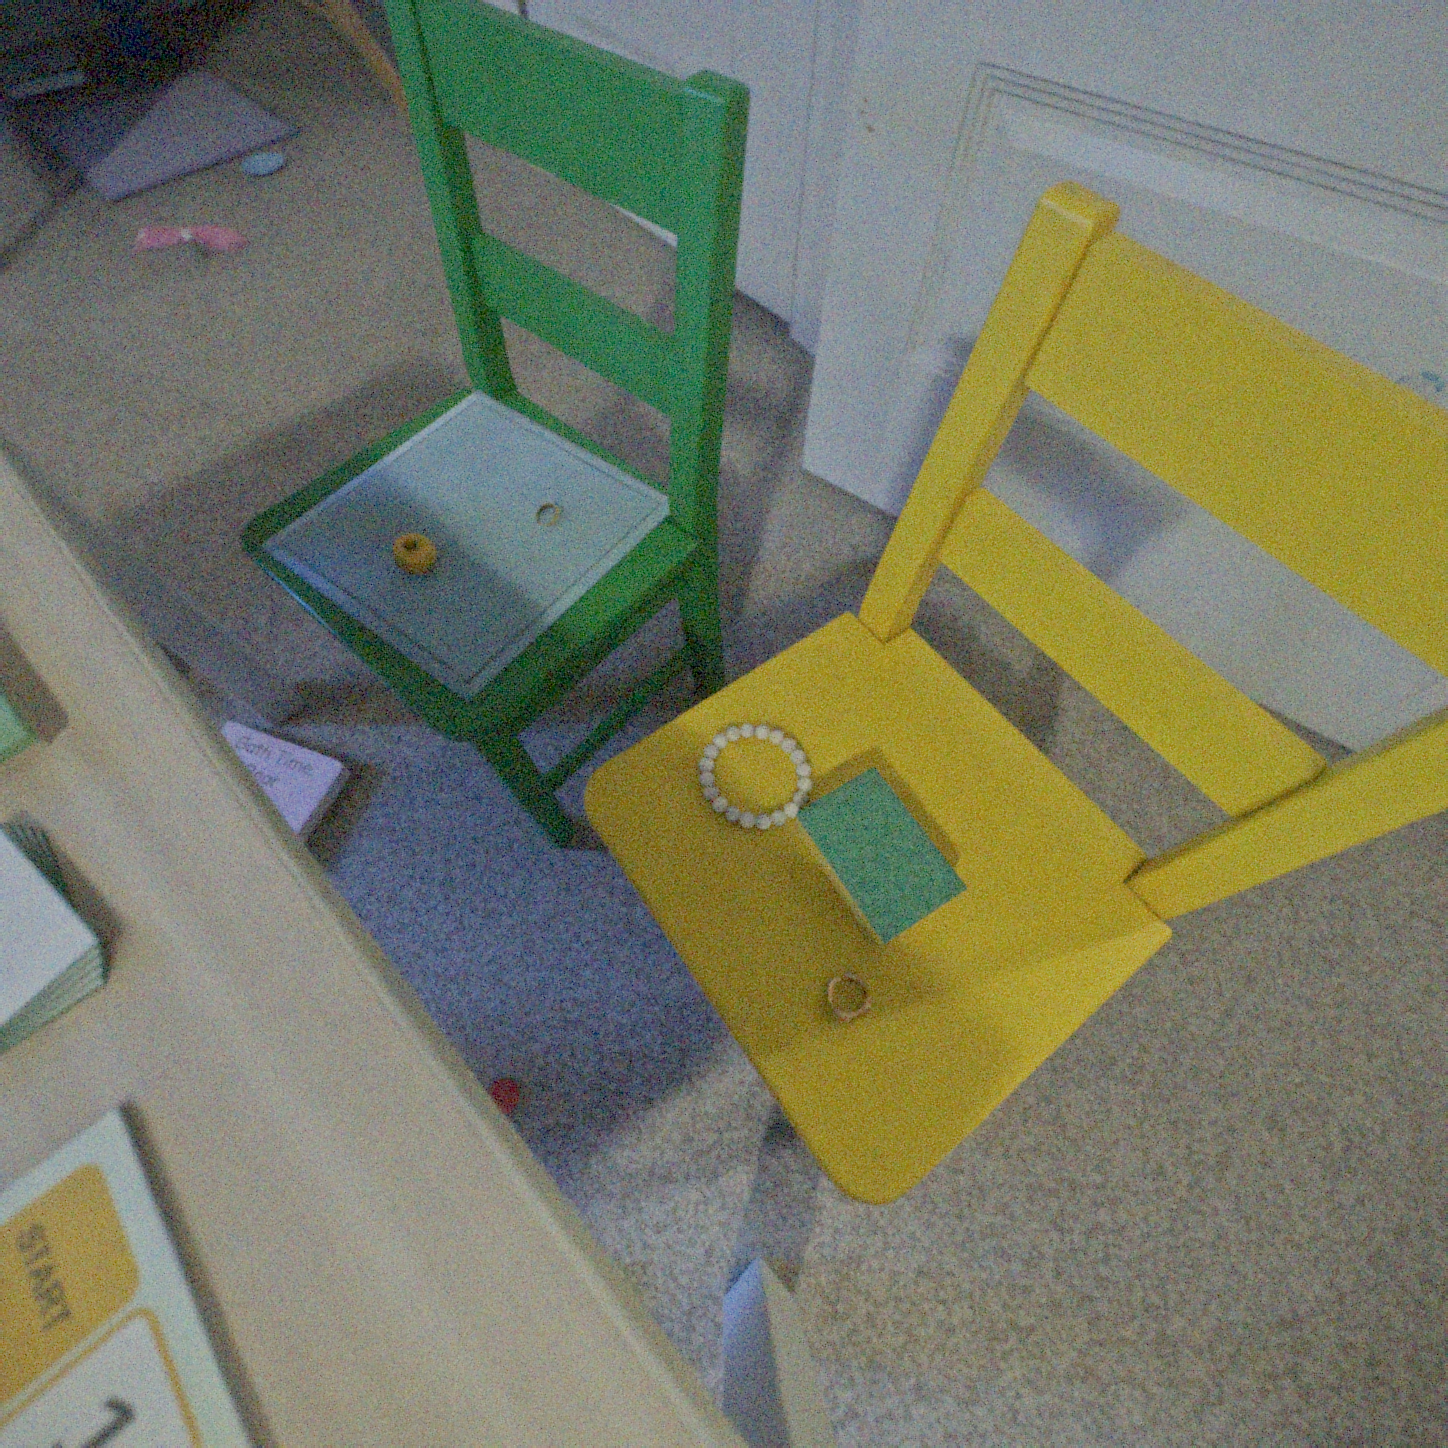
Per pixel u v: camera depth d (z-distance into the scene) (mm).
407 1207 173
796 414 1056
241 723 798
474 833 735
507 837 733
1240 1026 648
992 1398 523
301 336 1145
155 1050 190
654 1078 625
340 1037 192
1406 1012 654
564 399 1071
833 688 477
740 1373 394
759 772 447
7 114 1520
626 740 789
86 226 1303
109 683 246
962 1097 359
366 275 1229
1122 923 401
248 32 1737
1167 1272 560
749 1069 629
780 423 1046
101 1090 185
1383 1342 540
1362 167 451
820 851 396
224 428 1037
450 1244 170
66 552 276
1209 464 279
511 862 720
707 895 408
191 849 217
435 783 763
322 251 1266
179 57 1664
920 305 704
